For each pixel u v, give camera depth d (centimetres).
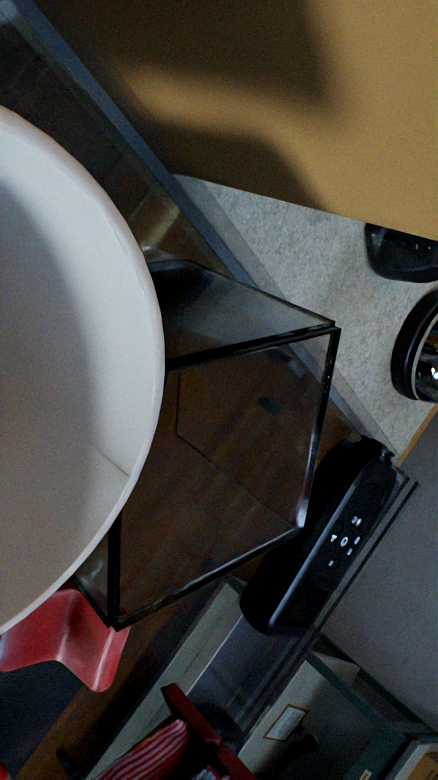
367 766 138.4
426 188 12.9
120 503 9.5
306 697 169.7
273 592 32.6
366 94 11.5
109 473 9.7
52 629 22.6
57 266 9.8
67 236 8.7
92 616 22.3
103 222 7.5
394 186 13.7
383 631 197.3
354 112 12.3
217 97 15.4
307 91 12.7
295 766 190.8
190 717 30.7
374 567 208.9
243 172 18.1
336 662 173.8
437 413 223.3
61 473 10.3
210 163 19.1
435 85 10.1
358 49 10.6
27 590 9.2
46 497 10.2
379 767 136.9
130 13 14.4
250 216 27.6
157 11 13.6
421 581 198.5
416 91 10.6
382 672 191.3
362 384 40.1
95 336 9.8
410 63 10.0
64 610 22.6
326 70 11.7
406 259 32.4
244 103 14.8
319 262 32.1
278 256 29.9
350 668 184.0
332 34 10.7
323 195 16.0
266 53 12.5
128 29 15.2
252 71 13.4
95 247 8.3
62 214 8.2
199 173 20.4
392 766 135.6
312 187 16.1
